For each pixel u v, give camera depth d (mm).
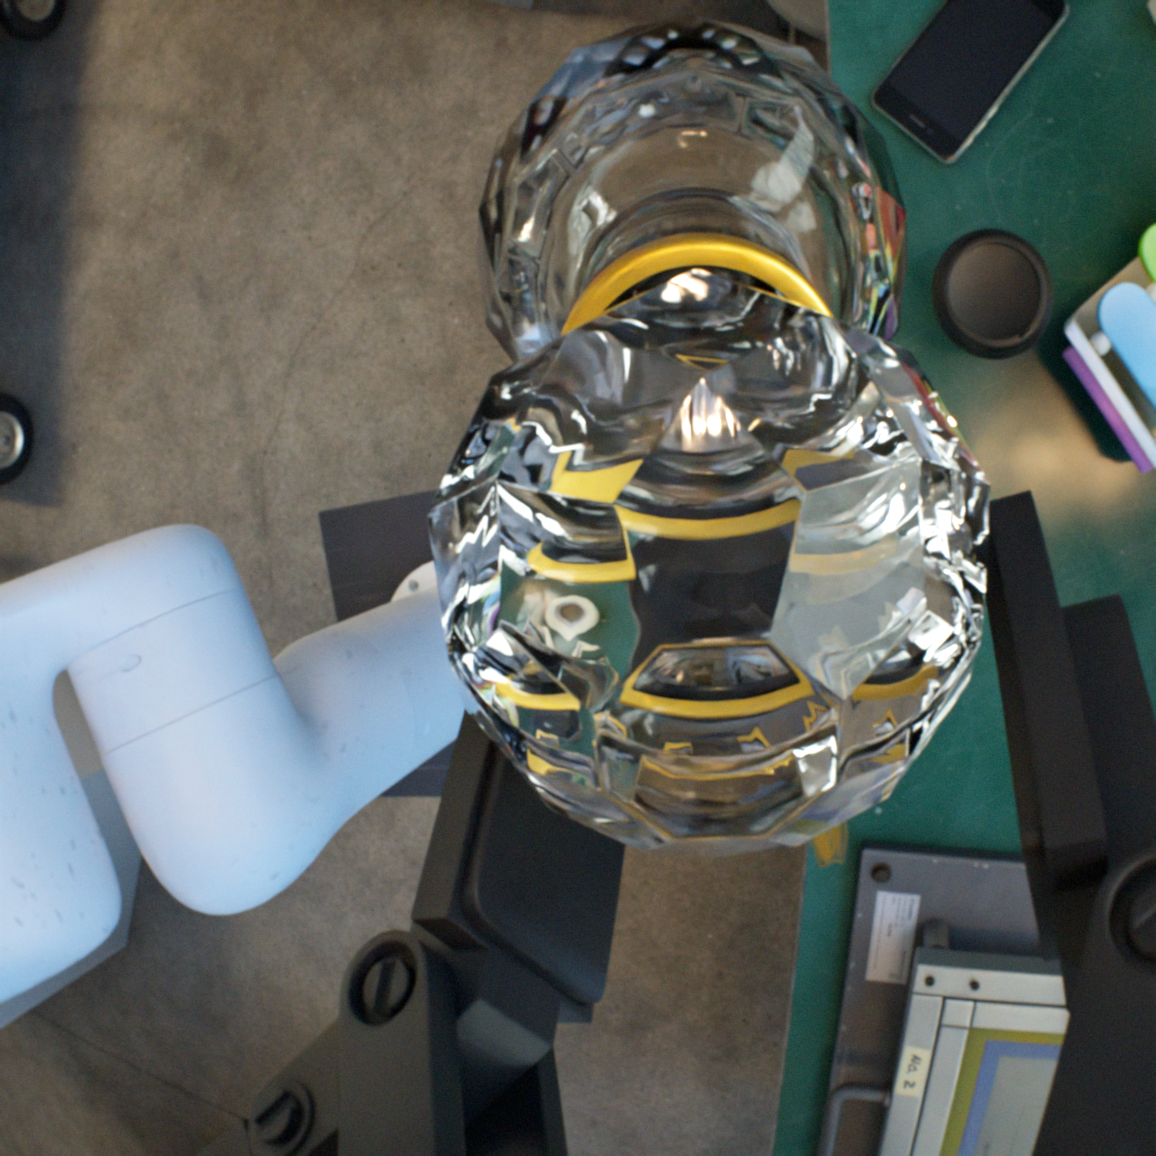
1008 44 487
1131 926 59
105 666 362
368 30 1451
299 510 1636
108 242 1720
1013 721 74
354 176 1500
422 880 94
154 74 1624
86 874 335
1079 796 65
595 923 111
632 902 1525
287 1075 94
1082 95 483
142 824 367
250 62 1541
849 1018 610
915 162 528
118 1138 2254
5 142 1807
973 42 495
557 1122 96
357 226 1512
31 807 321
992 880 561
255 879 373
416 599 583
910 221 536
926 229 533
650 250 129
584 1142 1647
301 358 1588
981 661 561
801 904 628
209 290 1641
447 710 534
